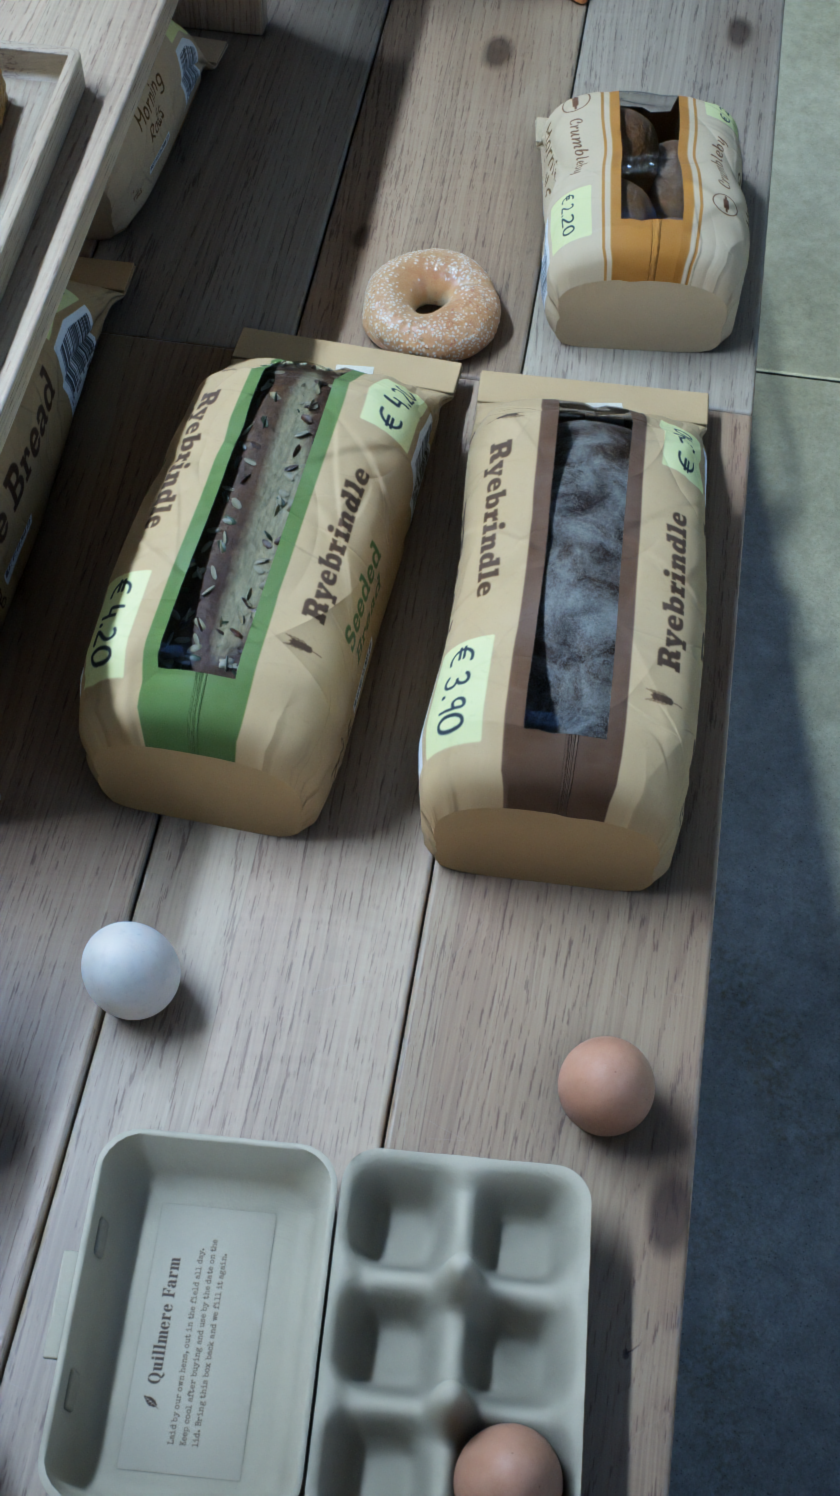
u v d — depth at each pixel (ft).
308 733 2.705
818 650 6.457
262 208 3.745
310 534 2.834
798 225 7.731
